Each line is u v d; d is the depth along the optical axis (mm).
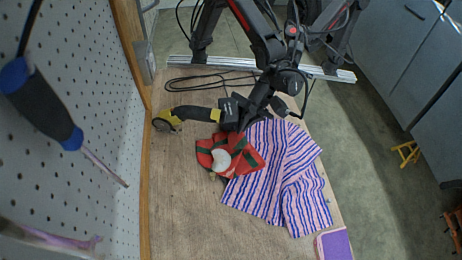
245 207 549
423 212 1293
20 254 97
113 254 262
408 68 1086
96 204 254
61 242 123
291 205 538
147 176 511
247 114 532
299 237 499
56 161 183
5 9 102
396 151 1707
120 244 296
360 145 1747
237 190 572
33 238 95
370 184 1501
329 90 2190
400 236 1194
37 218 133
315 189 575
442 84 835
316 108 2009
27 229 92
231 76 886
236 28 2937
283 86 484
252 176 599
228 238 497
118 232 302
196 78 871
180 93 813
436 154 920
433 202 1339
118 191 342
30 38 143
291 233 496
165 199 555
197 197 565
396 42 1136
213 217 532
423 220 1247
